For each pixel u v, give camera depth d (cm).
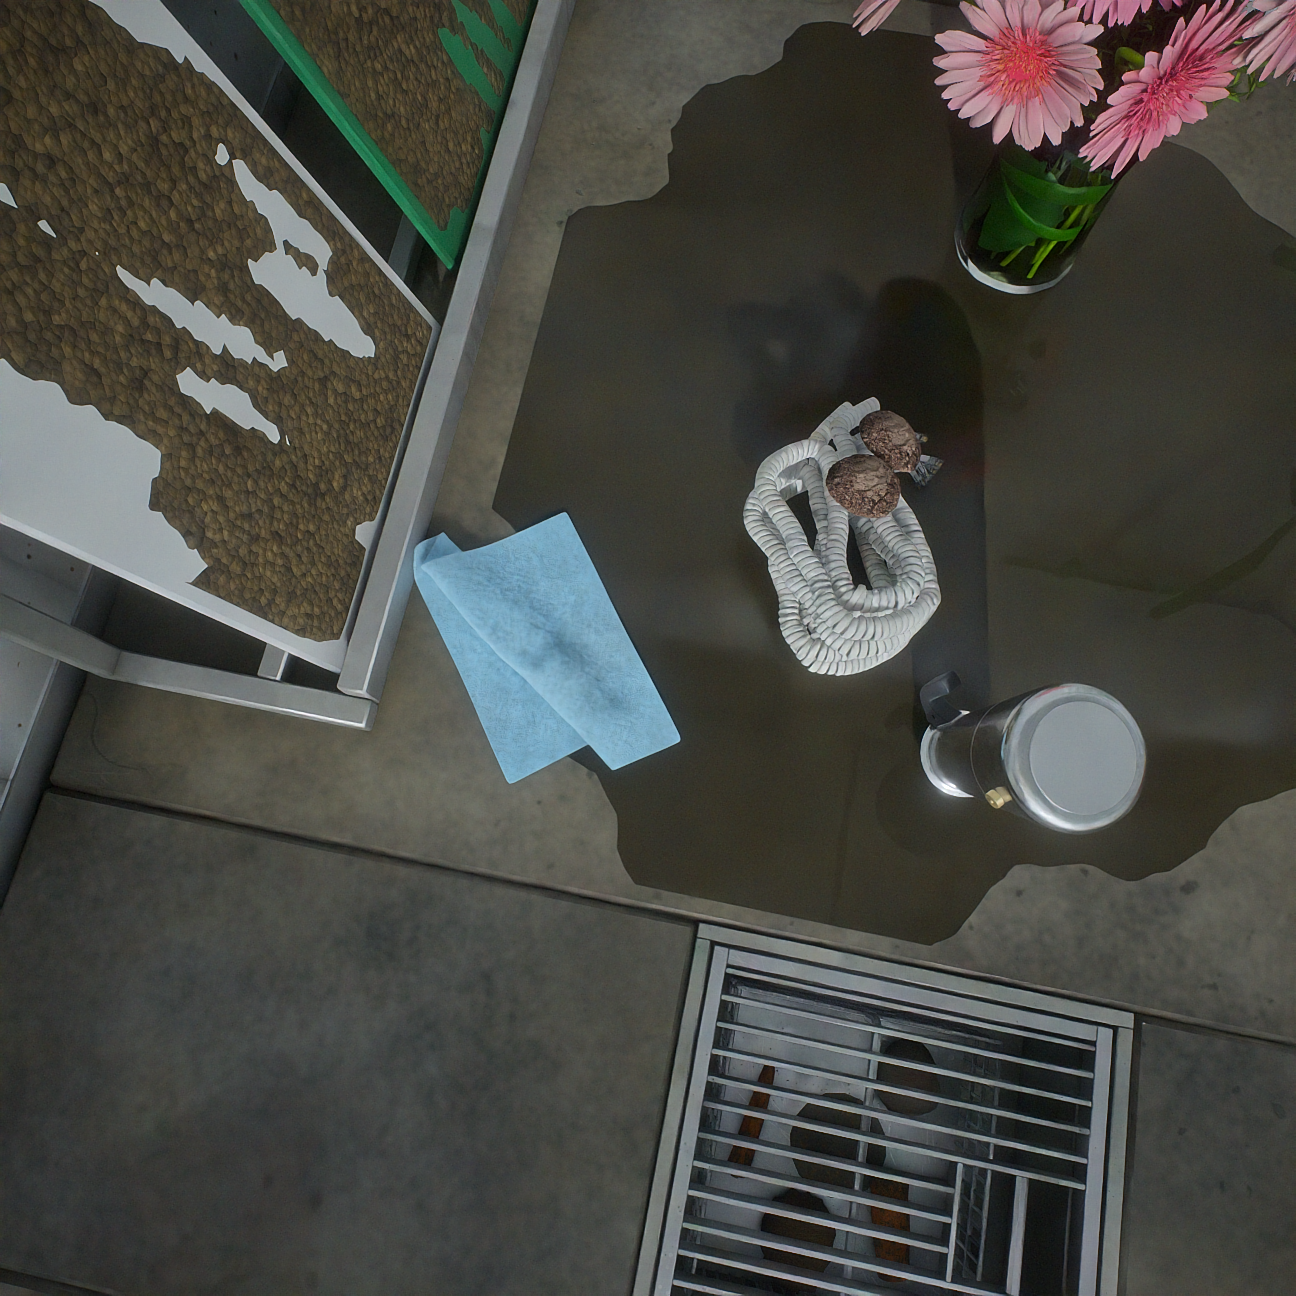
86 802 77.3
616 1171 69.9
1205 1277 67.8
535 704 78.9
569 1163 70.0
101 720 79.1
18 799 76.6
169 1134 70.8
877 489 73.1
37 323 52.5
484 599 80.2
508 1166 70.0
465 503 84.0
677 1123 70.7
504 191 87.3
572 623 80.7
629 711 78.0
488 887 75.3
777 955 91.3
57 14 52.0
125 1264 68.5
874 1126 87.0
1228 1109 70.7
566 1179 69.8
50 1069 72.0
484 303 86.9
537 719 78.6
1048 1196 78.1
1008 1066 88.5
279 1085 71.6
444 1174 69.9
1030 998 72.9
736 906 74.8
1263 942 73.8
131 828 76.7
